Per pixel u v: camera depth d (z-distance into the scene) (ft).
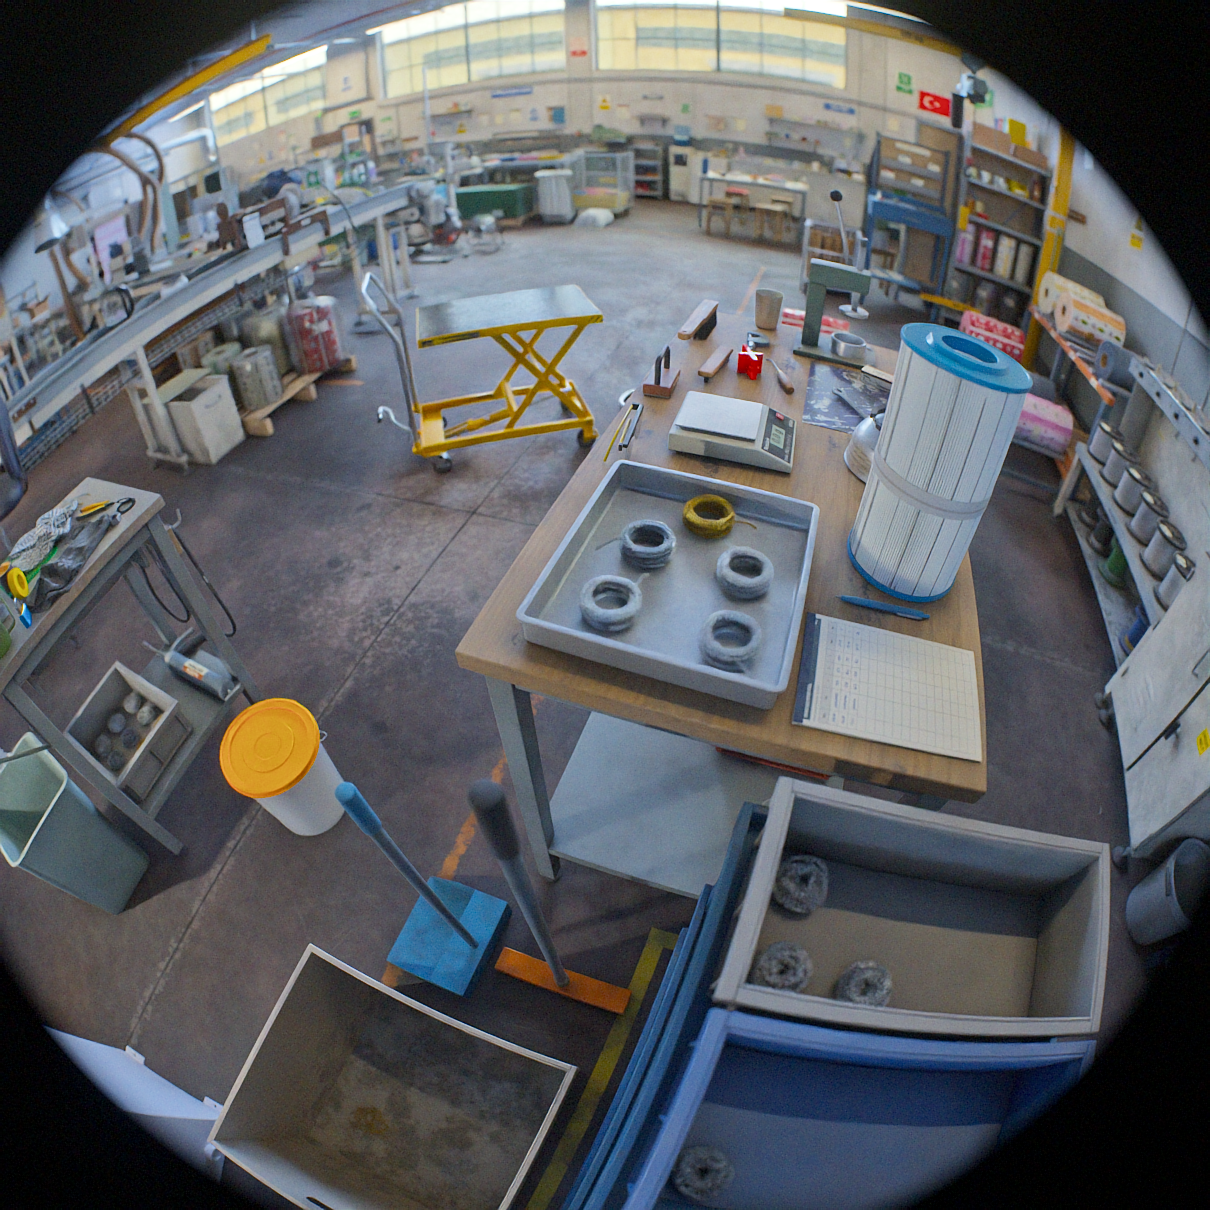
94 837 3.632
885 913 1.804
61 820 3.253
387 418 9.642
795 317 10.402
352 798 2.025
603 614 2.375
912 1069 1.335
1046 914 1.618
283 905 4.253
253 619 6.532
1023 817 4.475
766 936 1.803
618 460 3.280
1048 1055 0.994
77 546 3.204
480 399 9.093
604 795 4.190
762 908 1.510
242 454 9.267
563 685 2.279
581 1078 3.376
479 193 20.755
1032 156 8.836
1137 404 5.607
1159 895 3.030
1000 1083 1.225
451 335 6.875
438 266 17.038
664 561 2.664
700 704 2.191
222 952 3.874
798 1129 1.290
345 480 8.401
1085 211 7.869
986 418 1.810
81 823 3.480
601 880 4.501
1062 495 7.163
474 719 5.584
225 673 5.063
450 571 6.963
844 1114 1.300
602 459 3.290
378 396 10.282
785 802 1.733
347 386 10.741
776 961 1.663
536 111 25.127
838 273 3.857
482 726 5.530
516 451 8.674
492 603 2.566
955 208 11.777
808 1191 1.107
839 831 1.812
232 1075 3.096
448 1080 3.324
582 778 4.289
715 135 23.550
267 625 6.460
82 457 10.323
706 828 3.980
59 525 3.424
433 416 8.853
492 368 10.789
